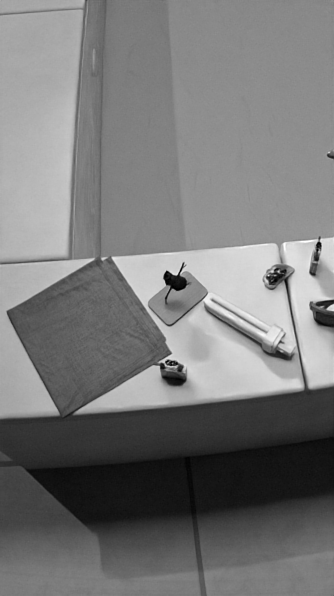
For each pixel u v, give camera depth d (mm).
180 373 803
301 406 1017
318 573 1098
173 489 1178
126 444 1062
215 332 879
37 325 846
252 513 1165
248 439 1162
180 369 799
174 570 1074
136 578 1054
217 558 1099
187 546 1107
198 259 952
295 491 1202
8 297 872
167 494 1170
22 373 802
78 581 1034
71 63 1194
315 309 873
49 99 1128
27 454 1048
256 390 830
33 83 1150
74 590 1021
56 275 905
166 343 859
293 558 1113
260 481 1209
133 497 1157
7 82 1145
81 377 807
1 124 1078
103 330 855
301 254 977
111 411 790
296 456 1251
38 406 776
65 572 1041
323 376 853
